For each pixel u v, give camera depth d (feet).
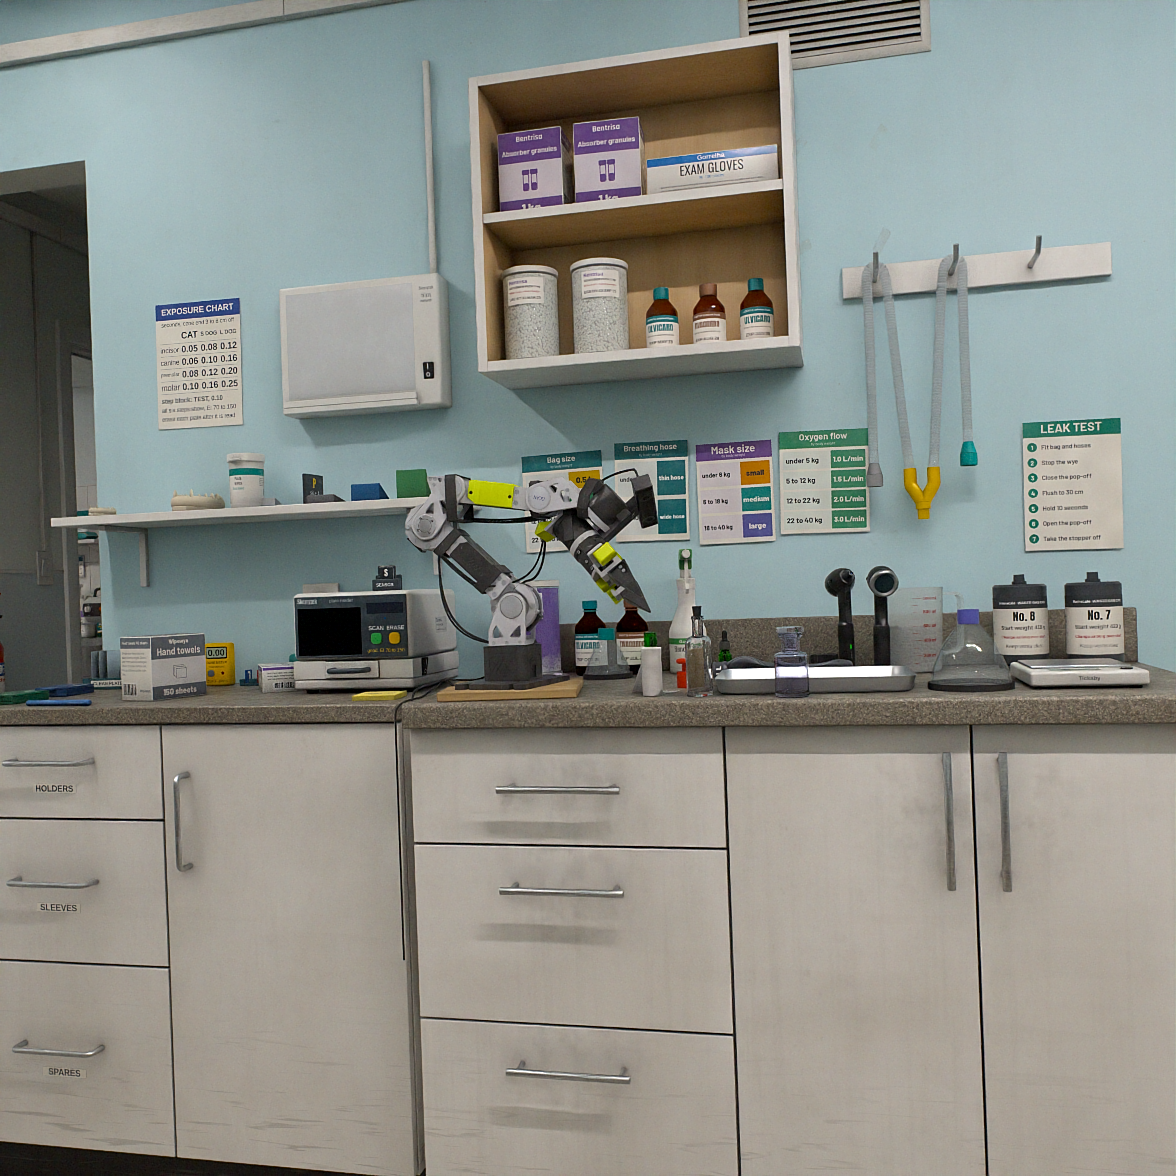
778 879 5.347
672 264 7.270
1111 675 5.185
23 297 12.355
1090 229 6.718
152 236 8.171
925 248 6.936
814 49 7.077
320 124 7.860
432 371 7.439
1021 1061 5.102
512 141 7.041
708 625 7.195
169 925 6.400
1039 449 6.776
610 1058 5.542
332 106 7.838
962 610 5.419
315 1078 6.198
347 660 7.109
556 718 5.507
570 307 7.428
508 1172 5.667
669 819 5.465
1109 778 5.008
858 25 7.015
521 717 5.548
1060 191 6.755
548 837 5.606
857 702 5.178
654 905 5.485
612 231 7.160
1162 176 6.626
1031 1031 5.091
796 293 6.466
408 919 6.119
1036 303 6.791
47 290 12.736
